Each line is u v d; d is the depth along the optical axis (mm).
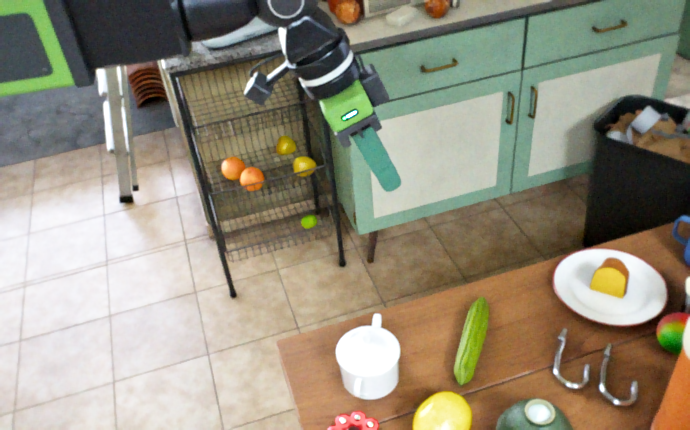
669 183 1951
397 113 1994
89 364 2140
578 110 2208
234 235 2571
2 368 2157
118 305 2332
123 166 2682
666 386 1013
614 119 2176
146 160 3025
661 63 2197
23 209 2814
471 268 2328
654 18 2075
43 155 3131
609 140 2002
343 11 1859
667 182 1954
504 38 1950
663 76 2235
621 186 2072
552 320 1129
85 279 2449
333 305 2248
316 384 1069
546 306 1154
